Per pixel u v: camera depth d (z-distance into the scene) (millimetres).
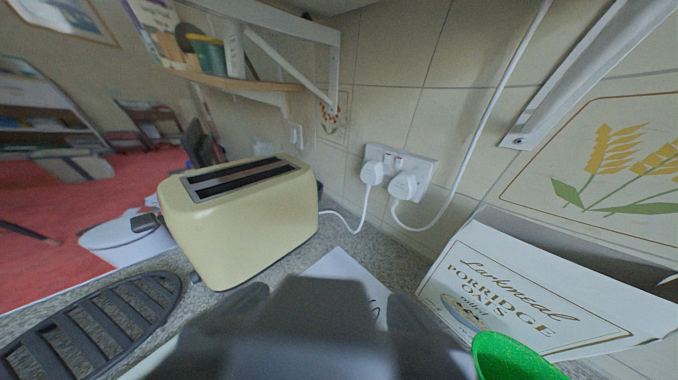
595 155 205
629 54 182
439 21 247
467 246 225
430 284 293
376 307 309
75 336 269
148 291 324
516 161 240
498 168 254
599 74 188
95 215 1731
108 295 307
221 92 1044
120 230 1016
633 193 203
